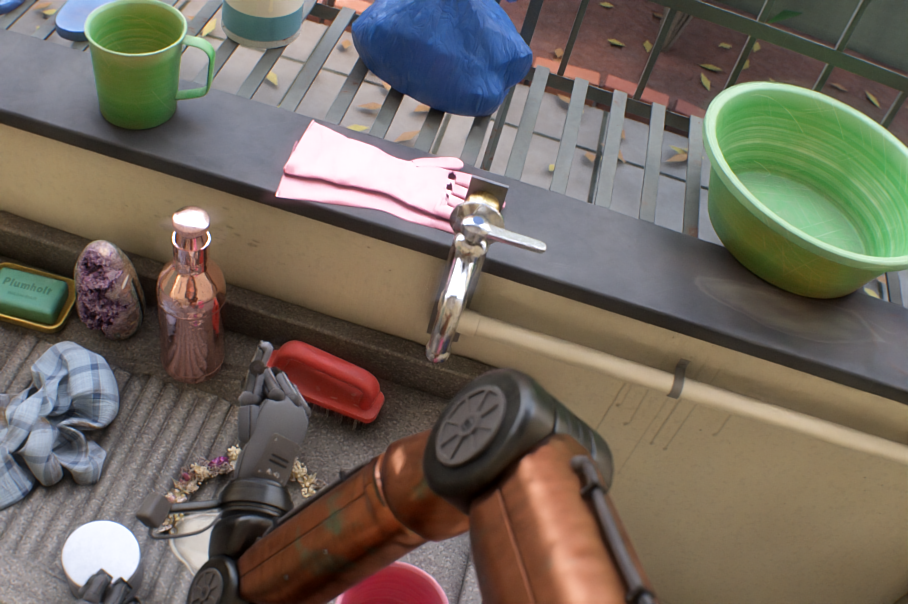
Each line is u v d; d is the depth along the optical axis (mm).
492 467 547
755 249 1085
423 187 1079
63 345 1093
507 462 546
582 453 562
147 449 1075
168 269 1024
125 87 1008
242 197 1058
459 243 904
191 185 1078
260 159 1072
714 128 1102
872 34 3462
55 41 2574
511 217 1097
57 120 1045
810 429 1089
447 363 1179
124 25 1053
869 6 3384
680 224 2612
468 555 1076
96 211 1147
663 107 1320
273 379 826
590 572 456
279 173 1063
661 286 1075
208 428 1112
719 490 1286
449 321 875
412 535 645
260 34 1195
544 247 895
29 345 1129
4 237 1178
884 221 1186
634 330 1093
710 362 1105
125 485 1038
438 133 2645
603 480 585
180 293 1018
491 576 499
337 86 2692
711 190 1142
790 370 1085
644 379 1087
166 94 1046
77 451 1035
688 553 1422
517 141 1196
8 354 1113
